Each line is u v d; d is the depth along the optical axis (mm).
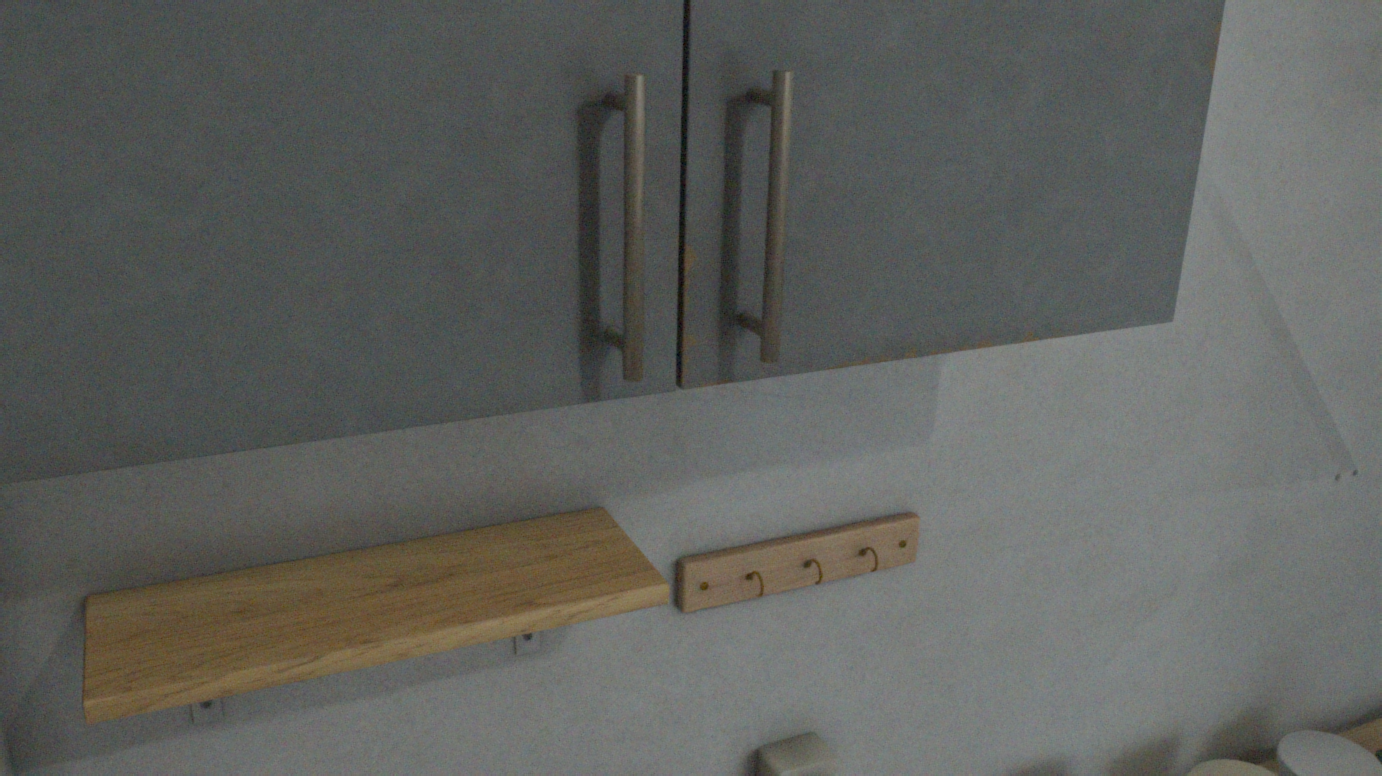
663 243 658
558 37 595
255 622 820
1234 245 1220
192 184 546
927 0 675
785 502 1086
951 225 735
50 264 532
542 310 641
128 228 541
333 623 821
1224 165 1176
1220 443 1315
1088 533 1273
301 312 587
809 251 699
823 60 661
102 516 835
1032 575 1258
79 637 856
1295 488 1402
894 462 1124
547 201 621
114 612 826
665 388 689
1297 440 1373
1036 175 750
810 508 1100
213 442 590
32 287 532
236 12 530
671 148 640
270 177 560
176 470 846
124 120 525
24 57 501
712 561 1055
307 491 892
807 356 723
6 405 544
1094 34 732
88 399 559
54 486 814
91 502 828
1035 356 1154
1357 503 1468
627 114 588
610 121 621
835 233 702
